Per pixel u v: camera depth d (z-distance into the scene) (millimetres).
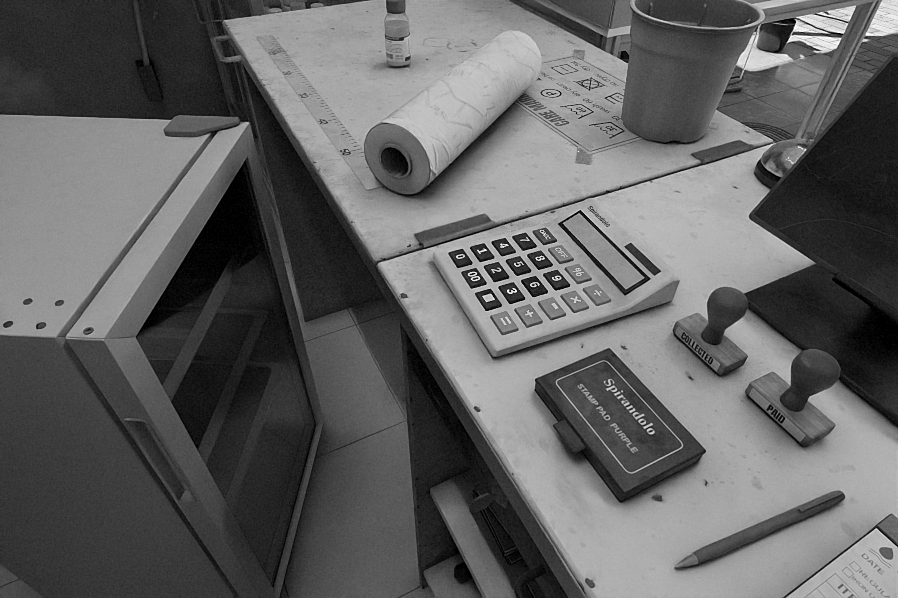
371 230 634
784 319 523
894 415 447
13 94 2135
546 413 456
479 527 878
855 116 483
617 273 547
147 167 811
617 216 658
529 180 714
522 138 795
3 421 682
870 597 343
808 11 1353
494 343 489
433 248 611
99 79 2231
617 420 432
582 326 514
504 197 685
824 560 373
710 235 632
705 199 685
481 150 769
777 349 508
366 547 1268
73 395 638
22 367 607
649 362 496
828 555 375
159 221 715
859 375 476
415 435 805
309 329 1758
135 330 623
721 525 389
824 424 430
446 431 838
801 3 1325
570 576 368
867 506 400
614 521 391
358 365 1654
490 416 453
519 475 416
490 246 589
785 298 544
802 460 427
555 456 427
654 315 539
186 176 794
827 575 352
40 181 781
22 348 584
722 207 673
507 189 698
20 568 1016
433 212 661
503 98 768
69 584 1060
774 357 501
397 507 1337
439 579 1126
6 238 687
